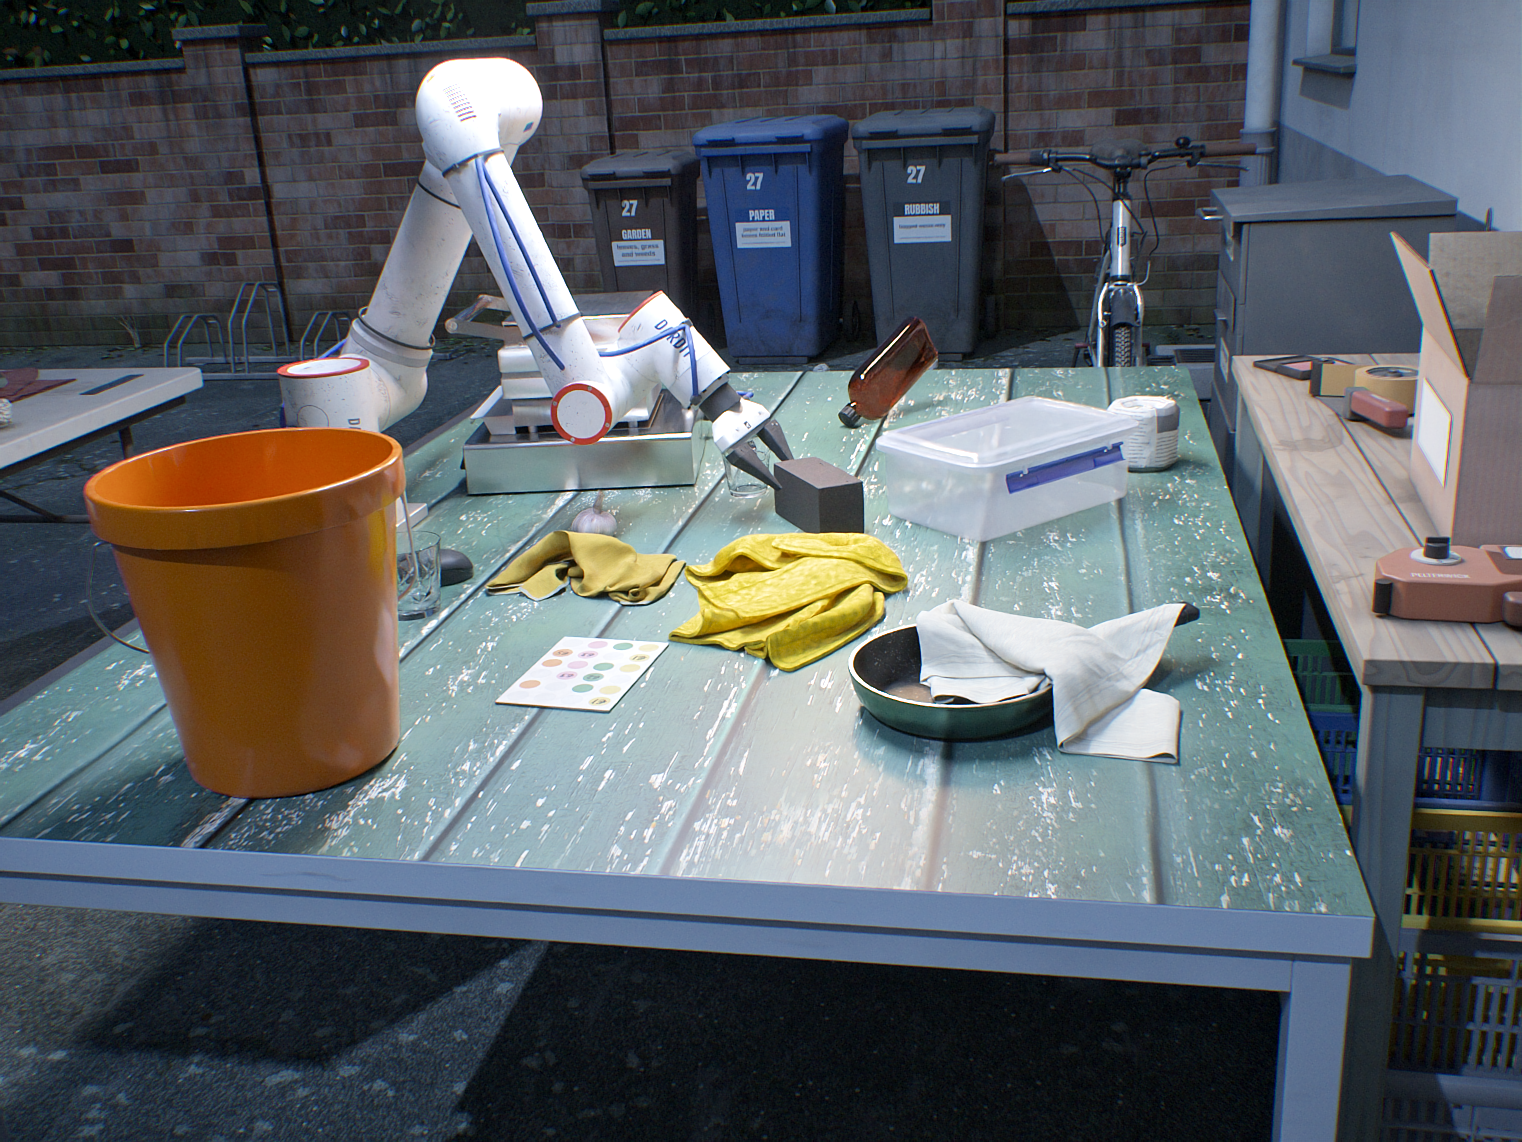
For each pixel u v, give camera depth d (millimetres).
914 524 1900
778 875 1113
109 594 4161
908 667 1449
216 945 2435
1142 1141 1881
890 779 1248
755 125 6252
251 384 6919
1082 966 1088
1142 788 1207
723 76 7018
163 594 1199
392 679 1325
